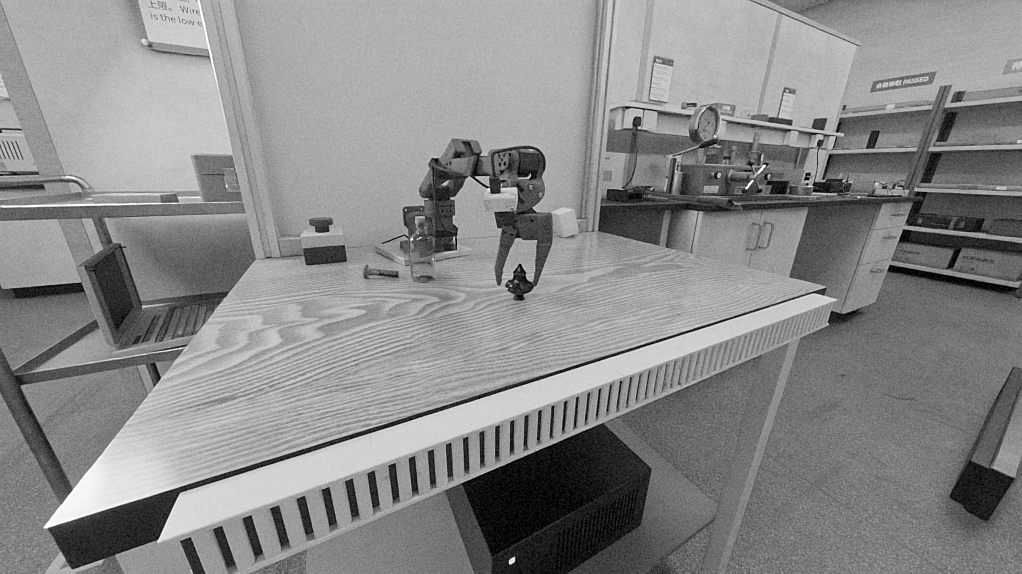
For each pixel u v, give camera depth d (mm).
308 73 621
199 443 213
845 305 2190
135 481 187
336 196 698
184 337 864
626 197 1247
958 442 1261
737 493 680
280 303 433
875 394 1533
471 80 760
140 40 967
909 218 3632
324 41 619
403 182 753
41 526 900
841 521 962
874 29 3704
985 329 2229
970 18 3141
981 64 3119
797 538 915
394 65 682
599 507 613
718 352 375
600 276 574
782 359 578
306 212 681
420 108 727
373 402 254
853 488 1066
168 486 184
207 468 196
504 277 557
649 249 786
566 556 606
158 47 986
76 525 167
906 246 3432
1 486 1008
